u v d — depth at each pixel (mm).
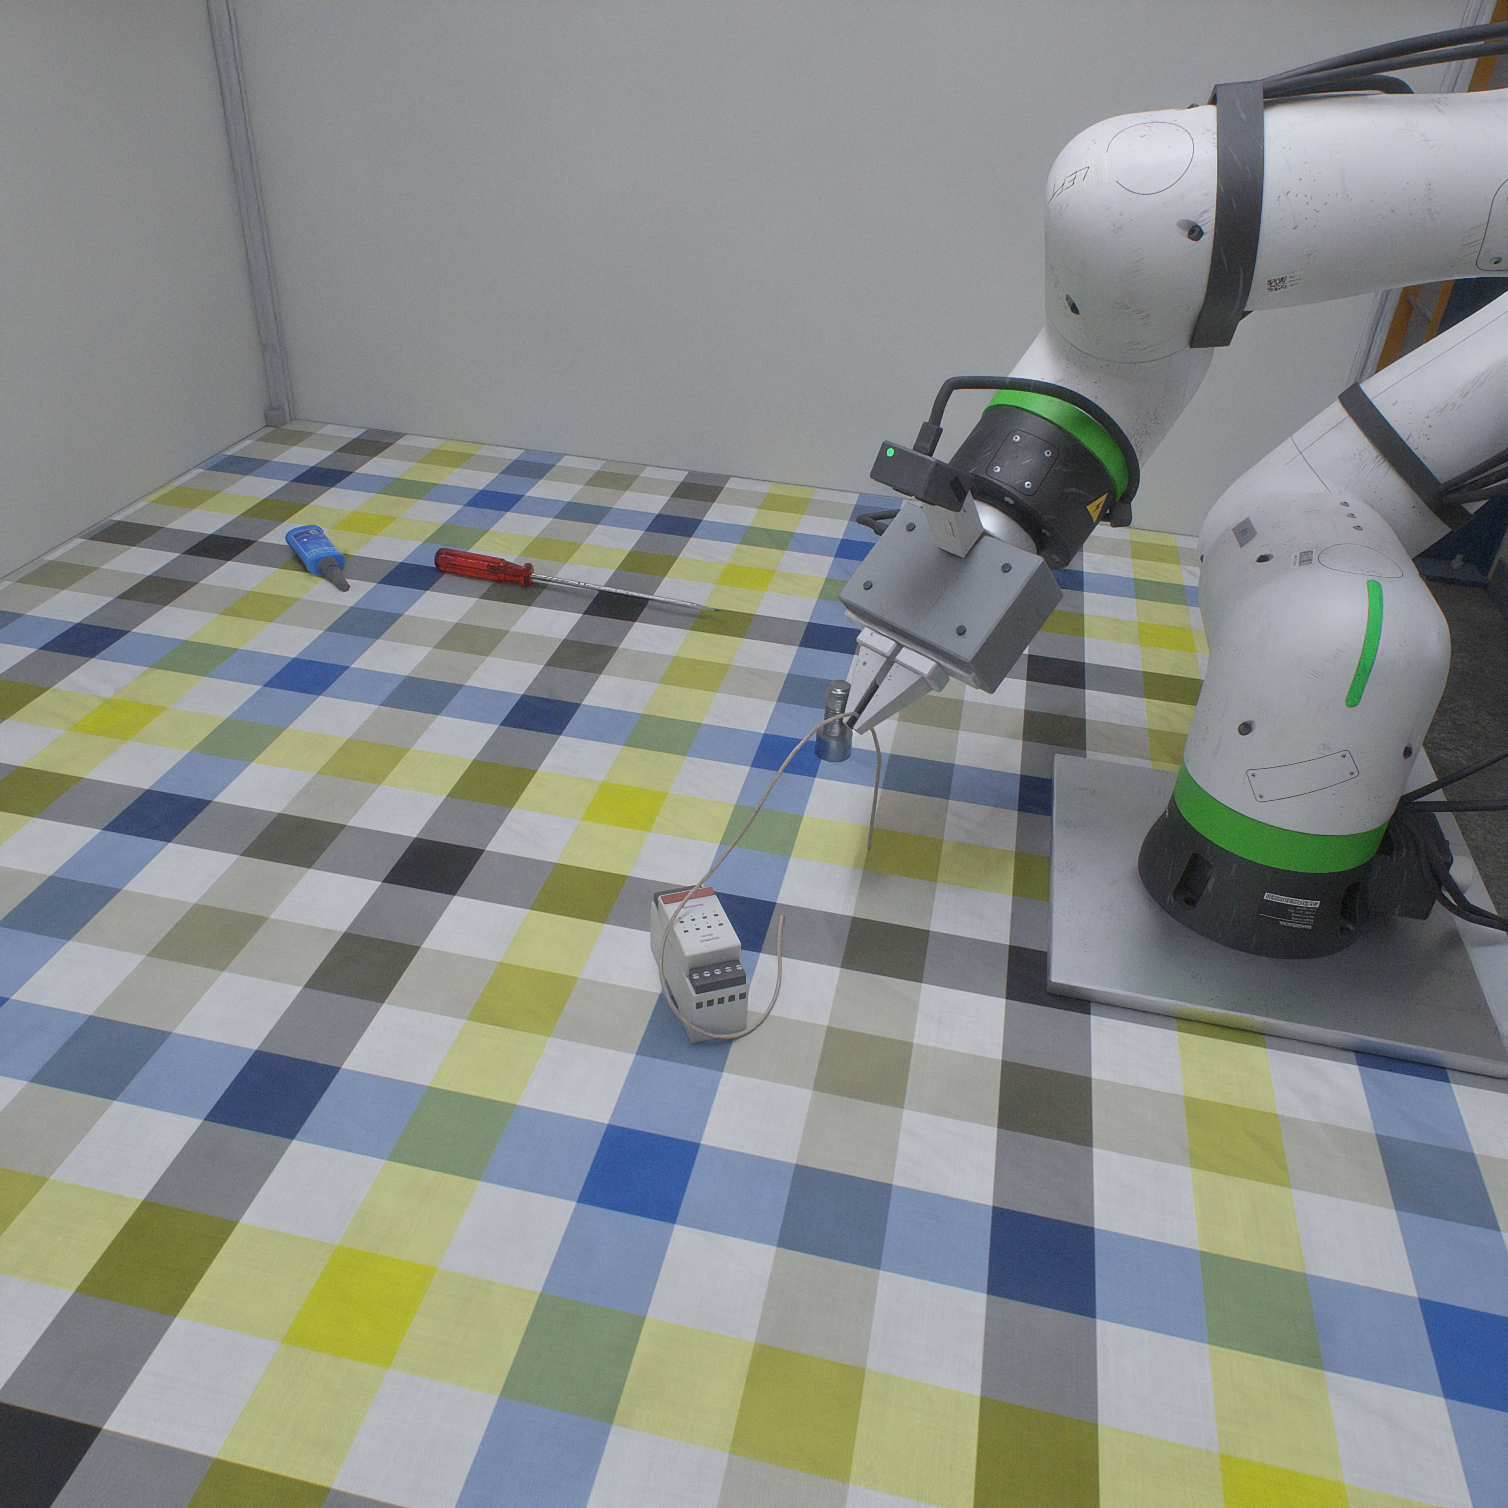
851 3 1271
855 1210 668
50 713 1029
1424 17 1180
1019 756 1054
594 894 874
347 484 1473
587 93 1367
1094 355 739
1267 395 1382
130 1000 767
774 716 1086
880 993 806
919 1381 590
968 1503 546
